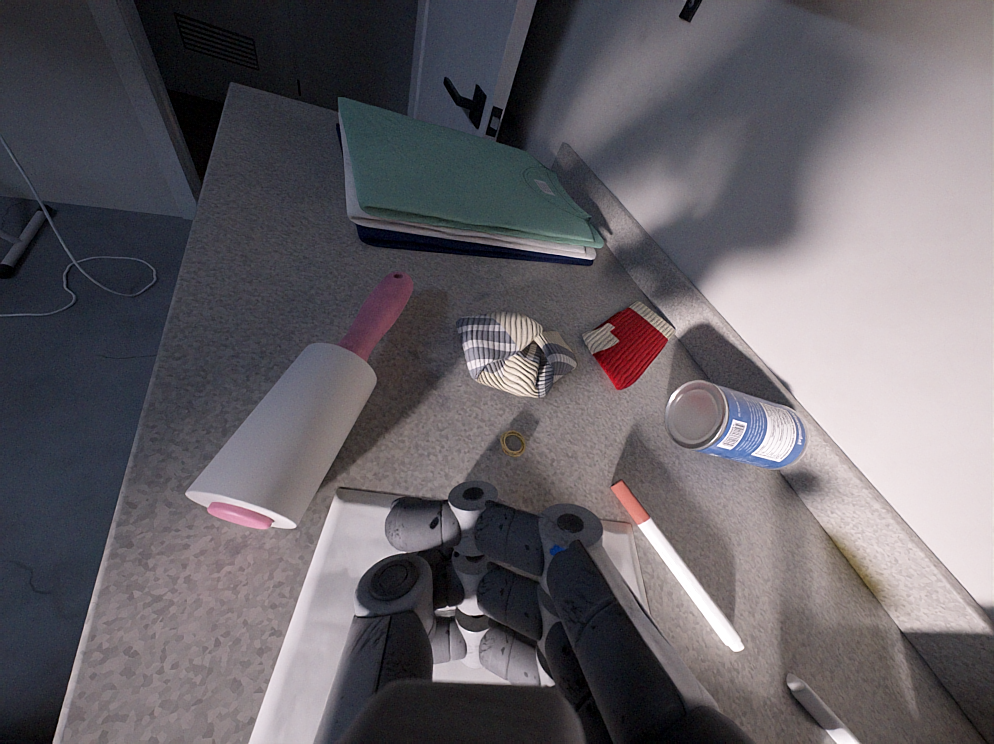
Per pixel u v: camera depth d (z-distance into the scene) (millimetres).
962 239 267
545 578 111
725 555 279
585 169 617
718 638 235
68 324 989
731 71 406
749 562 284
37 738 585
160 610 149
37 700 606
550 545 106
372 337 242
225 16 1708
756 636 246
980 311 262
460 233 382
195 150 1654
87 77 999
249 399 216
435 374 282
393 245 360
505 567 132
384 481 216
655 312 499
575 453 286
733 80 404
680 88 464
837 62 323
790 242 366
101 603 144
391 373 267
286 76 1965
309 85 2020
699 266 458
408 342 292
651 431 338
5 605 655
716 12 416
